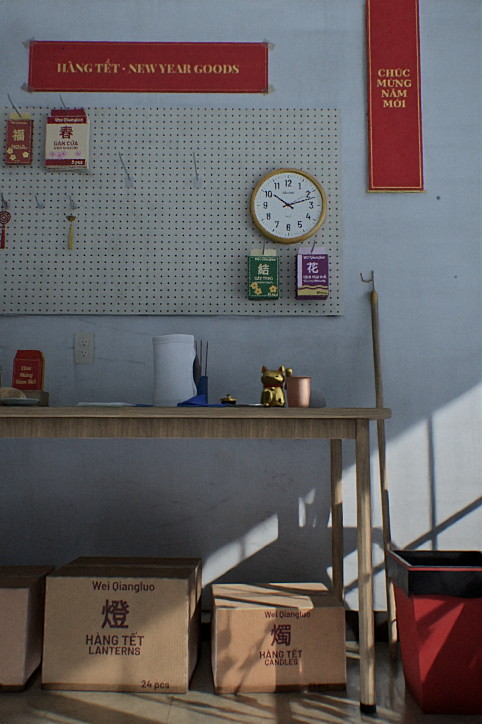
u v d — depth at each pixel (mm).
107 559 2031
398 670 1916
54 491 2248
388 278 2339
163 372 1889
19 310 2301
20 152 2339
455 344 2311
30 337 2312
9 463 2259
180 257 2325
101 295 2308
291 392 1815
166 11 2461
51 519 2236
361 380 2295
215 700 1690
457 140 2402
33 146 2373
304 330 2316
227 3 2465
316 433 1708
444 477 2255
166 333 2314
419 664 1619
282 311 2302
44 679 1760
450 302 2329
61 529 2232
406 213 2368
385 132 2390
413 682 1696
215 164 2367
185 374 1895
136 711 1622
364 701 1623
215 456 2263
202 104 2417
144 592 1769
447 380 2296
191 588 1822
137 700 1689
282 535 2231
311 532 2232
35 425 1710
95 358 2303
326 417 1664
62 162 2308
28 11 2460
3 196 2351
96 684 1749
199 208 2347
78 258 2324
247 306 2304
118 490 2248
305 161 2368
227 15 2459
